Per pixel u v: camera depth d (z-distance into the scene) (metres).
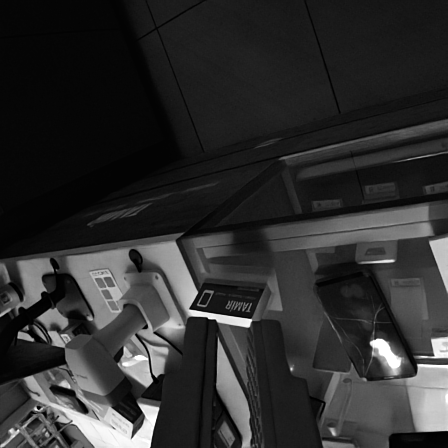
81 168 1.218
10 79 1.041
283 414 0.097
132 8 1.458
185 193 0.814
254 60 1.315
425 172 0.653
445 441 0.417
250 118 1.425
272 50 1.267
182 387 0.105
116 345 0.506
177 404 0.099
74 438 4.485
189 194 0.787
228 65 1.372
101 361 0.466
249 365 0.132
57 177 1.141
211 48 1.374
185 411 0.096
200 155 1.446
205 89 1.464
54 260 0.712
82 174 1.218
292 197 0.816
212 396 0.103
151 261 0.562
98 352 0.467
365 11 1.071
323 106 1.268
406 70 1.088
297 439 0.089
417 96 0.980
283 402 0.101
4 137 1.012
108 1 1.389
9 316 0.953
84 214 1.098
